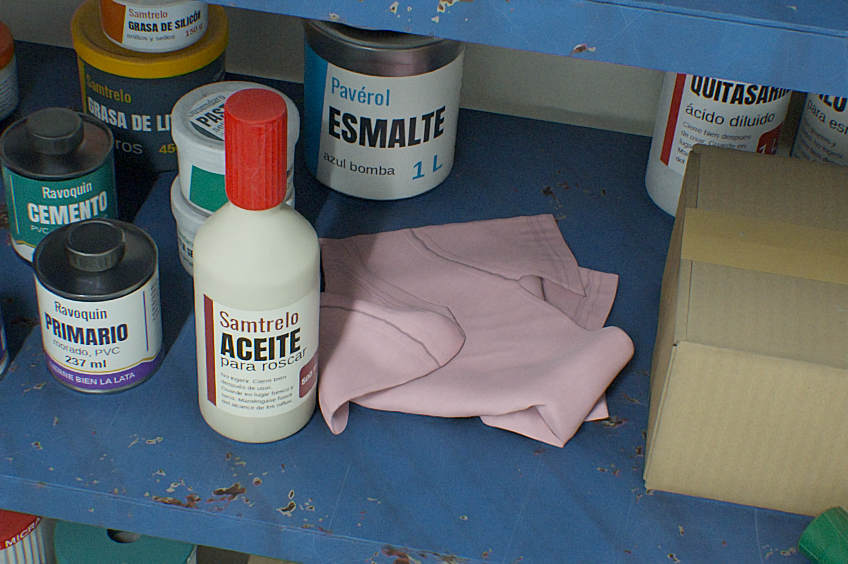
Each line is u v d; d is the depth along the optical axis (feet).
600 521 2.853
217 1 2.121
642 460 2.977
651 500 2.901
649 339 3.242
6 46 3.593
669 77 3.405
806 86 2.047
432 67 3.326
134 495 2.828
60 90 3.792
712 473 2.862
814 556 2.747
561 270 3.342
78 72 3.856
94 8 3.520
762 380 2.698
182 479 2.865
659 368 2.931
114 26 3.354
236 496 2.842
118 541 4.212
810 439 2.767
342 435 2.976
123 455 2.900
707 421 2.782
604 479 2.933
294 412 2.917
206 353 2.831
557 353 3.073
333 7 2.095
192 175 3.115
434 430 3.002
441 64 3.339
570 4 2.031
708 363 2.695
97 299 2.854
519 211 3.544
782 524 2.877
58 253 2.940
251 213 2.662
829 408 2.712
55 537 4.092
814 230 2.938
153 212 3.455
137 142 3.502
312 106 3.458
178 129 3.076
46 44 3.944
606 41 2.056
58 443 2.913
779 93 3.331
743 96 3.300
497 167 3.668
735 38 2.021
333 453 2.939
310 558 2.843
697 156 3.123
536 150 3.730
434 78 3.348
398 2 2.073
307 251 2.722
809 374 2.672
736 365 2.687
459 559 2.774
